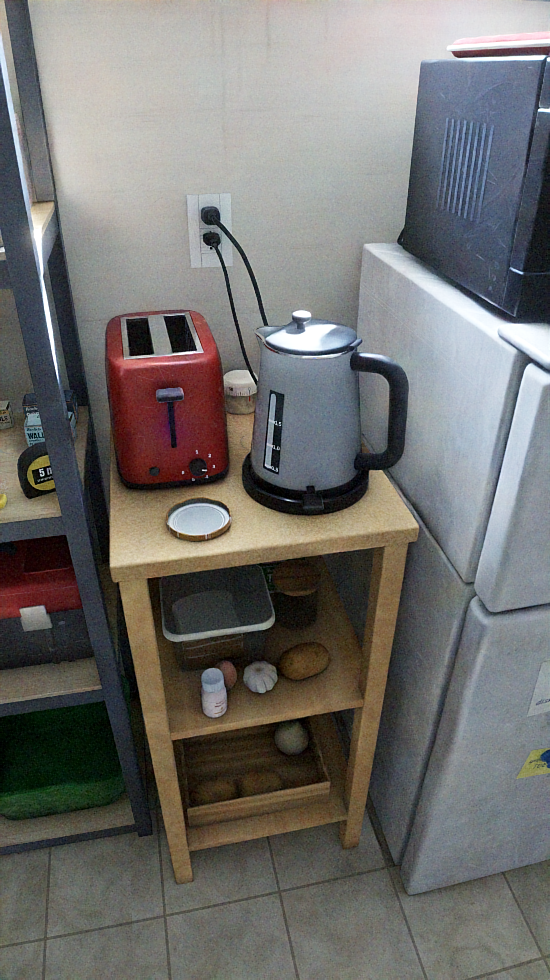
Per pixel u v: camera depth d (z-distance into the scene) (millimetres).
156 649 862
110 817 1297
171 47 865
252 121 939
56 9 813
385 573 871
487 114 672
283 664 1030
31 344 715
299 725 1316
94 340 1073
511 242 663
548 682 865
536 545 706
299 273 1083
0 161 609
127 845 1306
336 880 1248
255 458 855
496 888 1230
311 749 1336
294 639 1134
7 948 1135
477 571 776
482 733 902
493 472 718
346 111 957
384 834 1285
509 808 1058
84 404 1111
